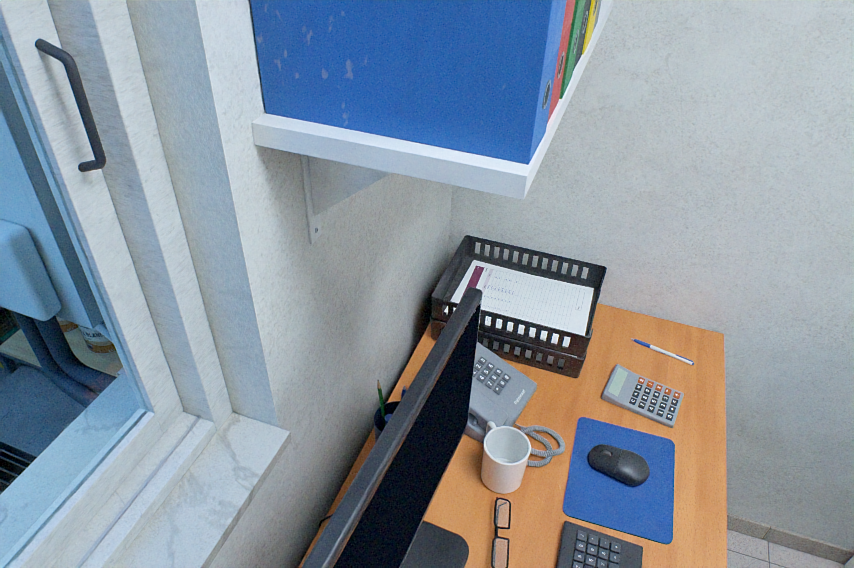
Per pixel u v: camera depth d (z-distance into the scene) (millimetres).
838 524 1687
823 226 1219
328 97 605
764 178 1206
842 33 1014
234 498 779
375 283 1118
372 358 1209
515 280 1459
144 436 780
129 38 544
